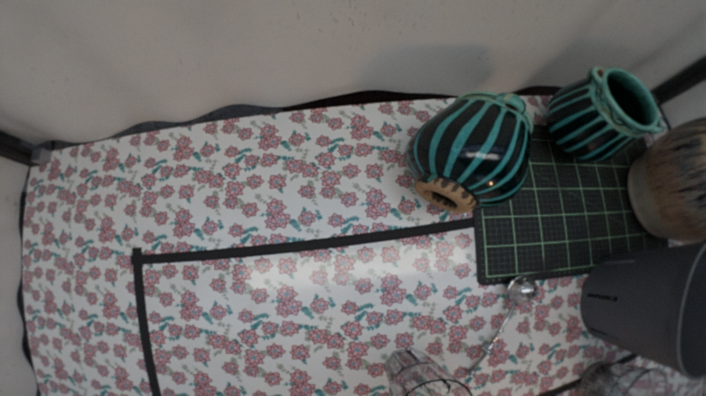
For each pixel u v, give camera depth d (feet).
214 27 0.924
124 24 0.796
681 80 1.192
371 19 0.996
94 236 1.344
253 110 4.266
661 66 1.165
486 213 1.324
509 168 0.905
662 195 1.010
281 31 0.969
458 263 1.269
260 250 1.312
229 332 1.202
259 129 1.493
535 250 1.260
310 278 1.271
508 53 1.135
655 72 1.234
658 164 1.043
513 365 1.105
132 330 1.200
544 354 1.109
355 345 1.176
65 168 1.468
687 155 0.863
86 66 0.963
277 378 1.135
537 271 1.229
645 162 1.164
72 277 1.277
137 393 1.097
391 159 1.426
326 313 1.223
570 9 0.825
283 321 1.216
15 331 1.116
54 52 0.835
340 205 1.366
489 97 1.045
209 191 1.401
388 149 1.442
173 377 1.131
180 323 1.214
